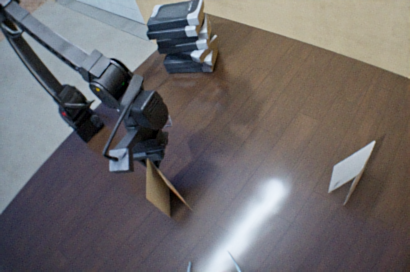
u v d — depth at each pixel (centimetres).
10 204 72.5
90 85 53.8
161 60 110.7
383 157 67.9
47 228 66.2
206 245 60.9
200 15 91.0
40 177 80.3
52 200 73.5
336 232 57.5
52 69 246.6
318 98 85.7
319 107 83.4
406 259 47.4
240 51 106.1
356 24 112.7
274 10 136.2
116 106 55.3
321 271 51.5
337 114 80.4
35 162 171.1
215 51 103.1
